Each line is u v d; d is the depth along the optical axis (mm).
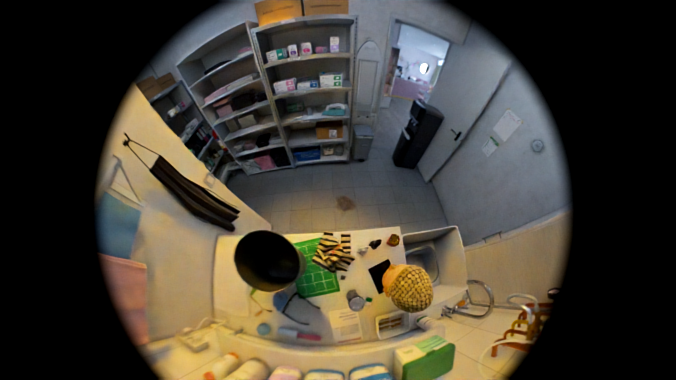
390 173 1984
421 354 176
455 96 787
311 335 468
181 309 280
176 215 385
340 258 587
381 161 2093
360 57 813
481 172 901
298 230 1638
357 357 238
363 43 657
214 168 1589
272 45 606
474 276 518
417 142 1499
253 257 474
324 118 1303
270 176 2015
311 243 687
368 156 2140
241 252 413
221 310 503
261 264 512
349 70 1013
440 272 851
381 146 2264
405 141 1572
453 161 1336
